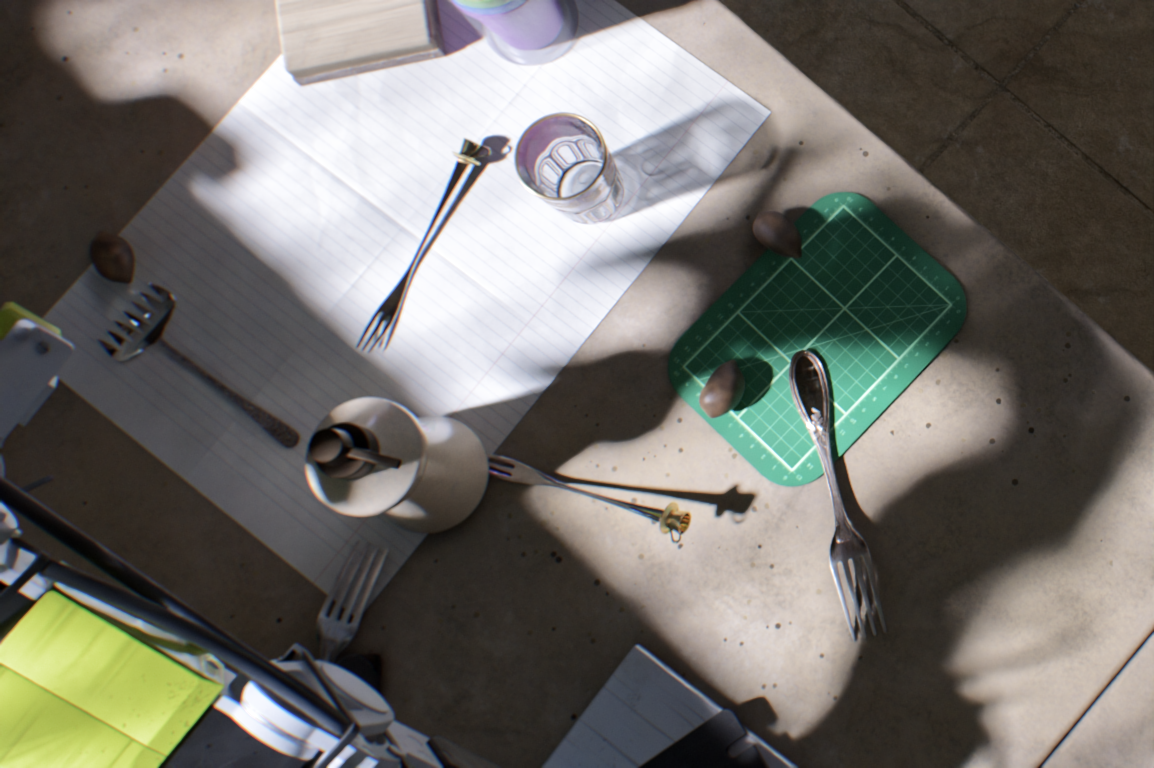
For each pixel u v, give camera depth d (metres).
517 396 1.089
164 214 1.117
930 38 2.065
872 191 1.129
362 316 1.101
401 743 0.786
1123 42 2.067
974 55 2.059
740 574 1.063
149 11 1.155
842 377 1.093
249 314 1.101
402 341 1.098
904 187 1.130
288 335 1.098
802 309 1.105
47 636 0.639
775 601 1.059
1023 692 1.047
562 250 1.115
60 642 0.641
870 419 1.087
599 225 1.120
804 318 1.103
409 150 1.131
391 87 1.143
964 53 2.061
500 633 1.051
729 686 1.045
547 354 1.097
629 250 1.116
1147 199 2.015
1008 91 2.050
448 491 1.018
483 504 1.072
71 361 1.091
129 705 0.653
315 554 1.062
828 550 1.067
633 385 1.093
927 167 2.023
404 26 1.123
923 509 1.075
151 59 1.146
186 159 1.127
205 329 1.098
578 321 1.103
